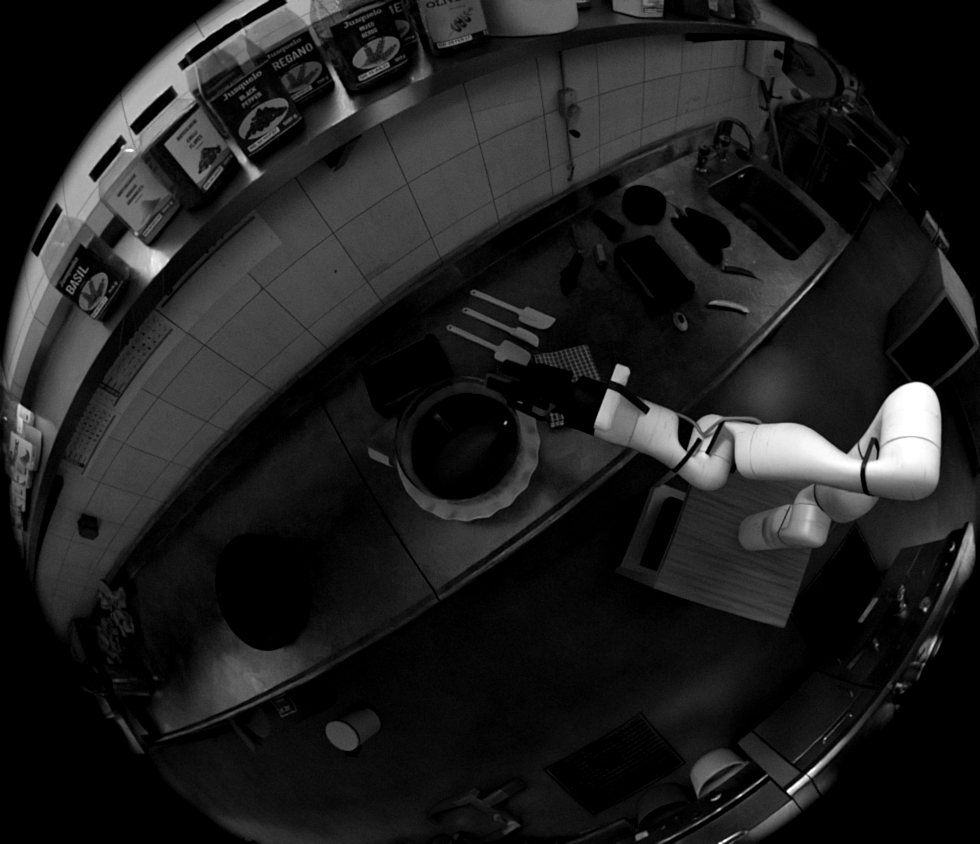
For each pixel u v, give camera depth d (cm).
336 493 104.8
